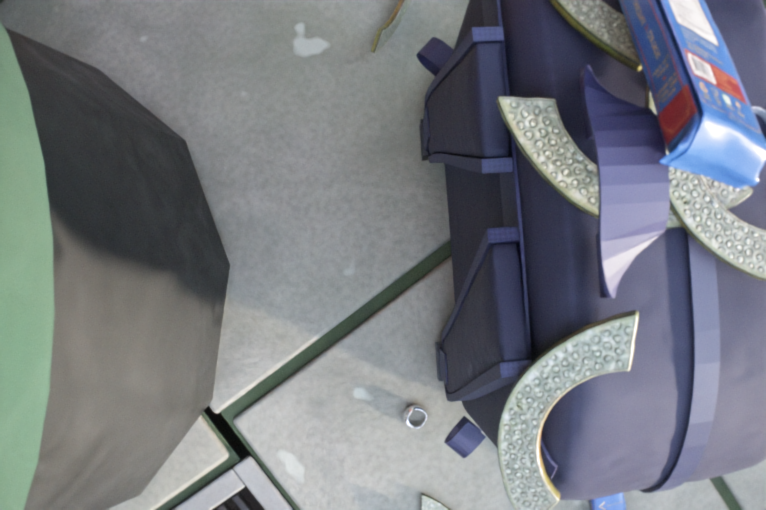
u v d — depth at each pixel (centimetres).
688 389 27.7
